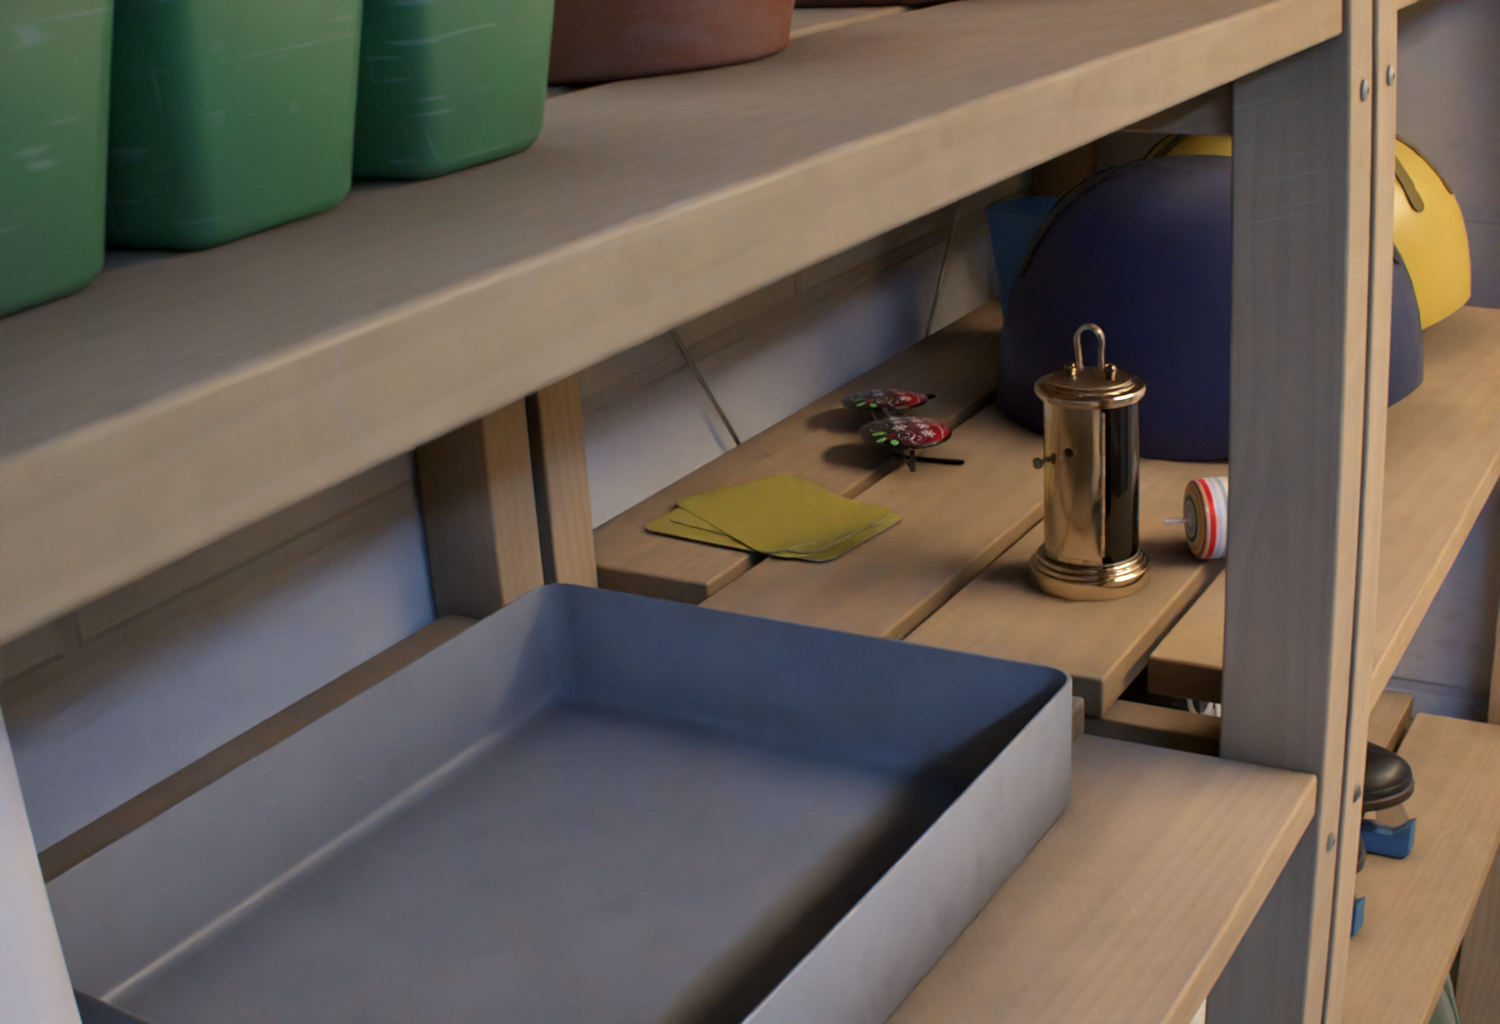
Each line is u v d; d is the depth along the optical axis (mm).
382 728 720
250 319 229
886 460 1103
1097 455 875
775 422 1213
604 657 804
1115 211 1089
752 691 770
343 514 869
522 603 790
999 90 381
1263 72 643
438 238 268
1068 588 893
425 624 932
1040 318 1120
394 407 231
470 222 278
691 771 749
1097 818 699
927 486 1056
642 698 801
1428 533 947
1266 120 648
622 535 1011
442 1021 594
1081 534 889
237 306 236
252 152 272
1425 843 1304
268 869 672
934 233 1383
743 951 626
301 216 287
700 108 377
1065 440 879
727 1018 590
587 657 809
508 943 637
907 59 438
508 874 680
